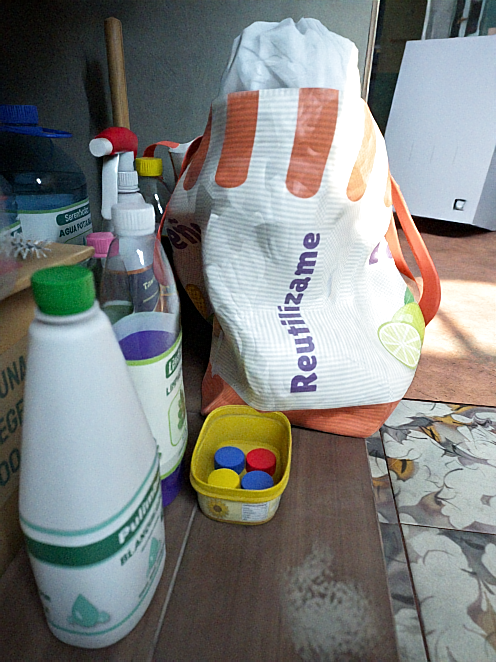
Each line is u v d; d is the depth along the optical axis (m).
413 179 1.644
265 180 0.407
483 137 1.489
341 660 0.304
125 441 0.268
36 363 0.237
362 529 0.401
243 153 0.406
